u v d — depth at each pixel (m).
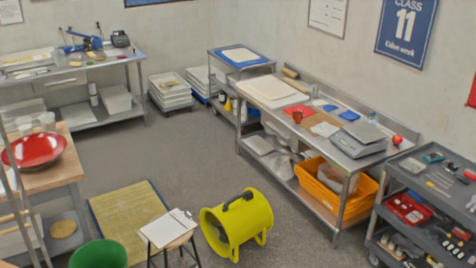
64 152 2.530
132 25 4.576
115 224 3.051
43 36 4.124
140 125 4.486
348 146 2.560
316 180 2.930
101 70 4.622
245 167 3.762
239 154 3.948
